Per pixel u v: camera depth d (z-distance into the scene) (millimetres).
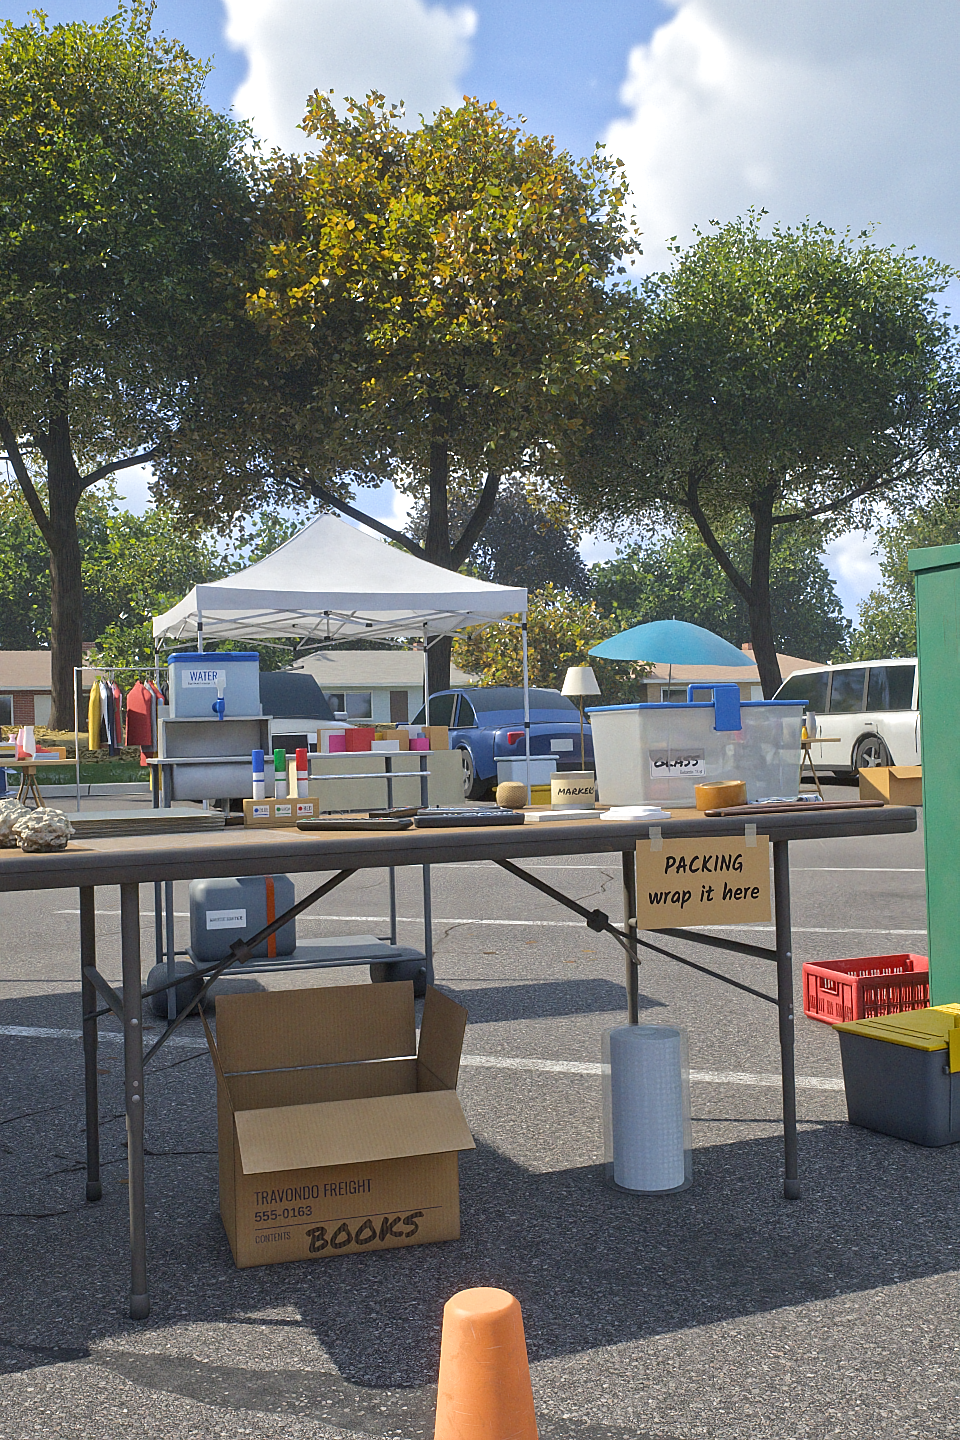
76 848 2235
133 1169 2178
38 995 5072
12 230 28986
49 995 5065
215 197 32066
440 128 30191
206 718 4798
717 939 2867
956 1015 3026
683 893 2496
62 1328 2146
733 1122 3168
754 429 34267
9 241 30066
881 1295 2181
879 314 34787
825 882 8032
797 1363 1956
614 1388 1897
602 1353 2005
